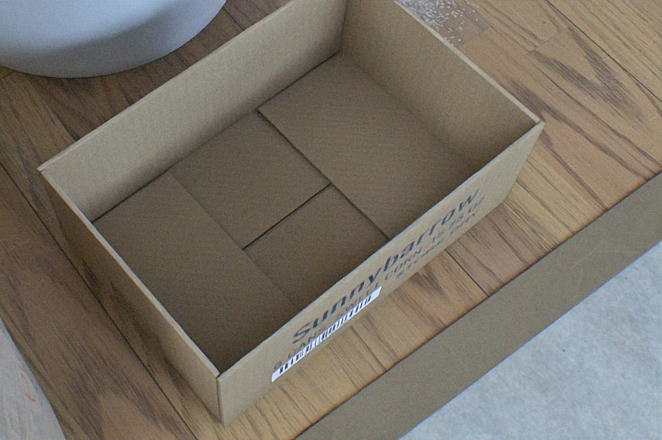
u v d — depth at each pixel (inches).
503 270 29.23
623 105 32.11
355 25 30.93
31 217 30.11
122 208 29.85
